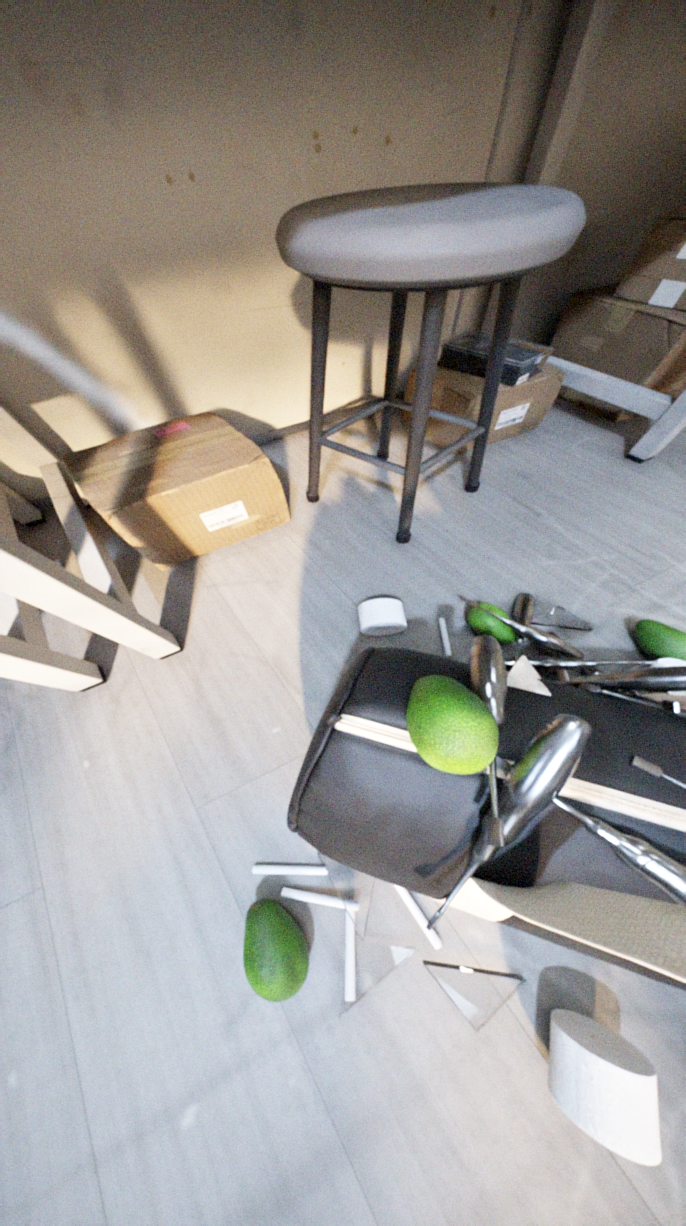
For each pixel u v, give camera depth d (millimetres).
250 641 573
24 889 402
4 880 407
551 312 961
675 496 717
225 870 402
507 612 580
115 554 702
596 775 236
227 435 609
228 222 543
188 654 565
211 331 653
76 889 399
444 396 748
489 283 341
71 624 610
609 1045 294
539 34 521
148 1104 310
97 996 350
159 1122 304
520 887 229
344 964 354
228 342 680
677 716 296
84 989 353
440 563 647
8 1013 346
